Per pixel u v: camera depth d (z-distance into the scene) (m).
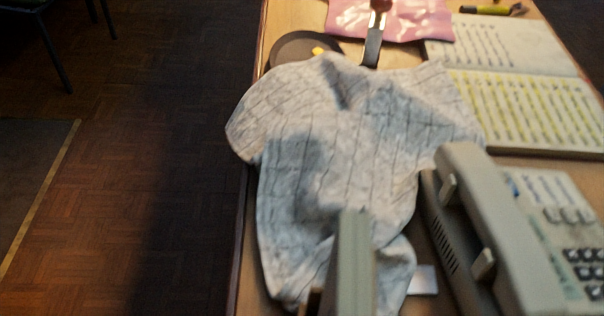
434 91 0.673
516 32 0.822
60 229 1.514
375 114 0.581
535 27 0.842
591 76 2.442
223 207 1.634
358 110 0.581
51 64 2.112
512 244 0.400
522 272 0.385
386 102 0.587
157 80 2.098
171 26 2.422
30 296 1.349
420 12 0.821
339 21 0.792
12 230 1.491
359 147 0.545
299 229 0.493
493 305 0.409
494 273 0.413
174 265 1.459
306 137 0.507
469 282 0.425
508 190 0.445
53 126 1.832
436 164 0.510
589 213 0.518
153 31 2.374
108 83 2.054
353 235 0.250
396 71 0.726
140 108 1.957
